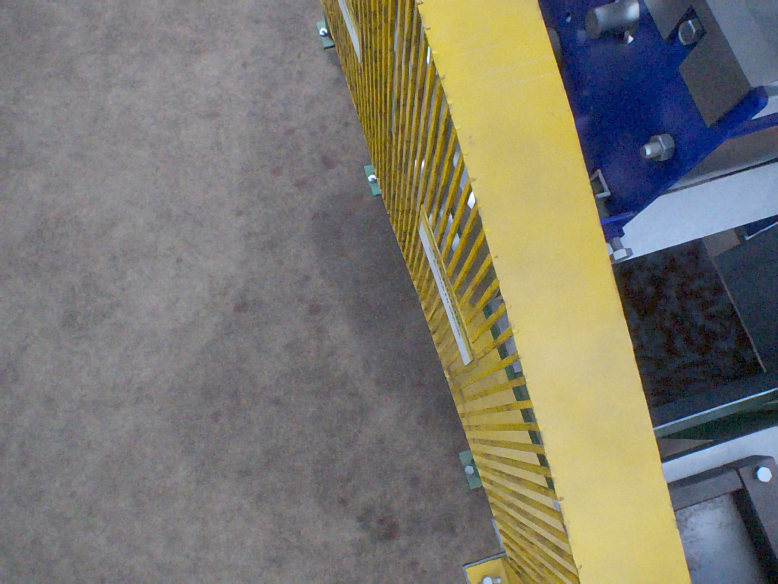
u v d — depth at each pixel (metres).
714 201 0.487
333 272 1.245
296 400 1.182
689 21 0.243
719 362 0.672
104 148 1.322
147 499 1.140
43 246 1.267
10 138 1.331
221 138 1.324
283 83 1.355
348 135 1.321
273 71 1.363
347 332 1.214
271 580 1.103
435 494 1.136
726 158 0.390
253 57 1.373
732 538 0.525
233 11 1.405
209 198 1.289
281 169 1.304
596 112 0.346
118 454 1.161
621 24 0.288
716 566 0.520
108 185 1.300
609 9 0.285
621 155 0.334
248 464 1.154
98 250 1.264
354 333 1.214
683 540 0.525
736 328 0.640
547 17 0.370
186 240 1.266
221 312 1.228
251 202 1.286
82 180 1.303
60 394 1.191
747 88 0.224
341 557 1.111
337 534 1.121
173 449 1.162
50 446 1.166
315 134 1.323
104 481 1.149
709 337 0.677
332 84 1.353
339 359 1.201
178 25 1.397
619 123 0.325
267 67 1.366
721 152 0.382
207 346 1.211
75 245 1.267
